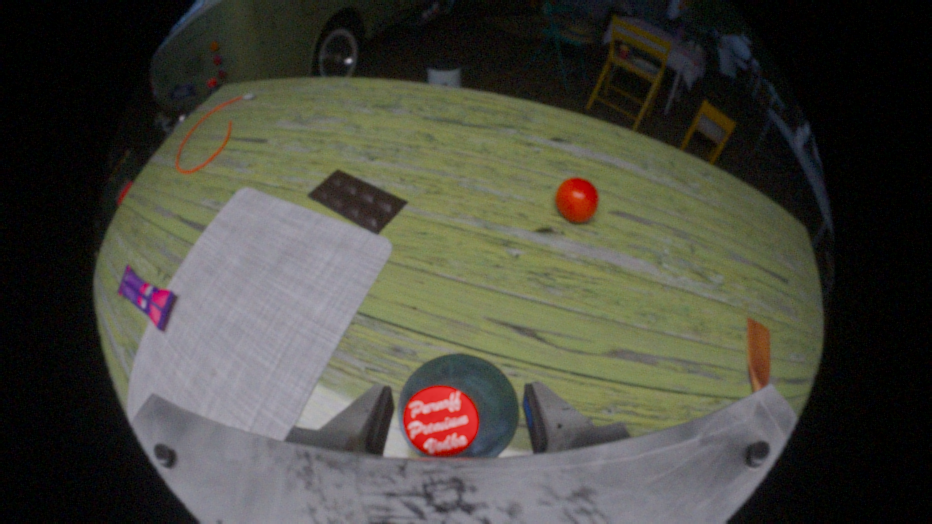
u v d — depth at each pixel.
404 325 0.316
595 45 3.273
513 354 0.304
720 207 0.444
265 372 0.275
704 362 0.295
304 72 1.596
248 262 0.344
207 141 0.499
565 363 0.300
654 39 1.471
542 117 0.532
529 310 0.330
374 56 2.644
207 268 0.336
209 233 0.367
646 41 1.913
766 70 4.714
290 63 1.432
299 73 1.555
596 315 0.329
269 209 0.392
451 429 0.055
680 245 0.389
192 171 0.441
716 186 0.476
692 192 0.456
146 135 2.252
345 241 0.367
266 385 0.268
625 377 0.291
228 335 0.291
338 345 0.300
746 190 0.487
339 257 0.354
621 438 0.055
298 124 0.507
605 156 0.482
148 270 0.326
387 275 0.346
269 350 0.288
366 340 0.305
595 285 0.349
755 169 2.137
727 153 2.176
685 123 2.324
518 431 0.263
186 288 0.317
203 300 0.311
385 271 0.349
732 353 0.299
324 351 0.294
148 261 0.335
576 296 0.341
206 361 0.271
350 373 0.286
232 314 0.306
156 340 0.270
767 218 0.449
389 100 0.546
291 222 0.380
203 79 1.187
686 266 0.370
